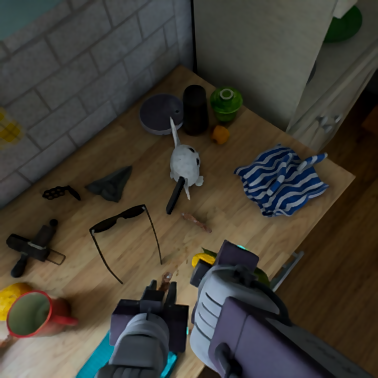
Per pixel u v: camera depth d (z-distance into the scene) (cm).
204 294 30.1
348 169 181.5
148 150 87.0
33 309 68.6
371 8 112.9
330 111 119.8
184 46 97.0
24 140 73.7
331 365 17.5
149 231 76.8
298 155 83.2
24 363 66.8
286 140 85.4
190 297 69.7
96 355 65.2
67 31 66.1
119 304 47.8
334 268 159.0
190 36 96.4
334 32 109.4
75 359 66.3
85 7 66.3
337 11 61.7
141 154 86.5
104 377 32.7
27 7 25.6
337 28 110.0
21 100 67.4
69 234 77.9
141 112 90.0
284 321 22.1
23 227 79.5
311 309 151.7
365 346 144.7
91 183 82.1
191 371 63.9
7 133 61.7
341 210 171.5
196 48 98.0
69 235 77.8
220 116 85.4
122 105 90.6
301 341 19.6
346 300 152.6
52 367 66.1
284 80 81.4
